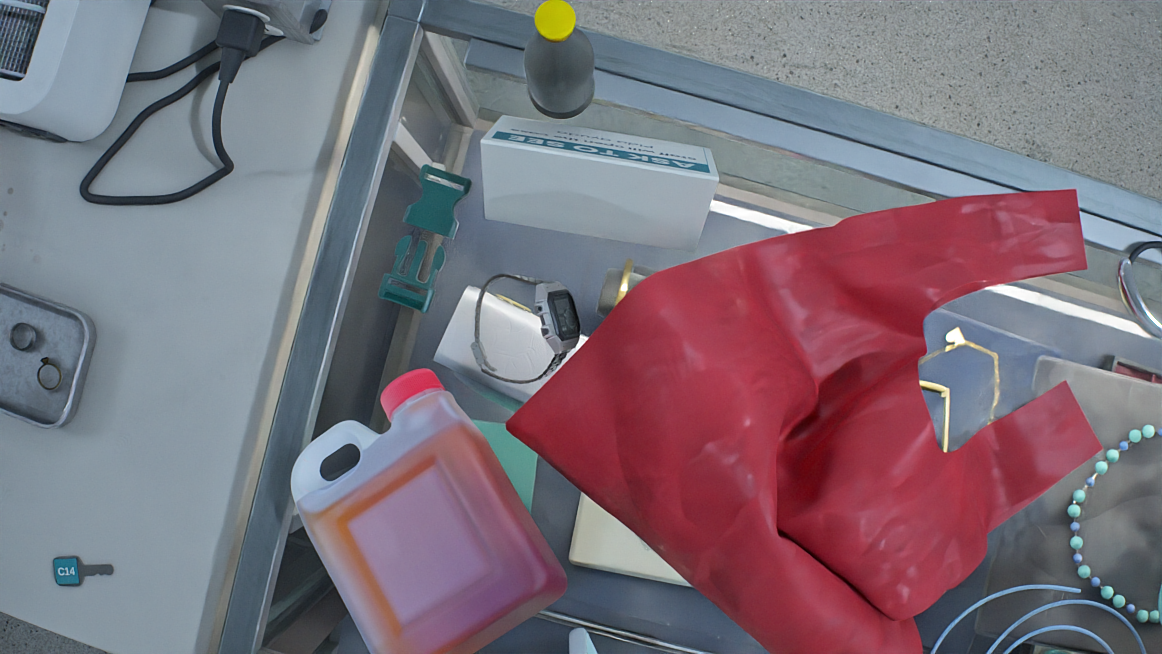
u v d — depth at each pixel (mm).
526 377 887
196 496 855
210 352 858
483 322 888
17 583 852
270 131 863
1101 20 1784
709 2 1784
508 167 726
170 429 856
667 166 710
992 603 985
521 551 704
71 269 860
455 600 704
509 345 887
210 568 853
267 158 862
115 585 852
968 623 1187
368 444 761
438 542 717
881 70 1781
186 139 863
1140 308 782
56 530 854
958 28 1783
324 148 863
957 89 1780
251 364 858
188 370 858
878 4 1784
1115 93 1781
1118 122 1779
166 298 859
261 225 861
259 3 766
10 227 861
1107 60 1782
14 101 737
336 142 863
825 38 1783
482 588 702
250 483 862
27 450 855
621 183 724
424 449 733
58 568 850
